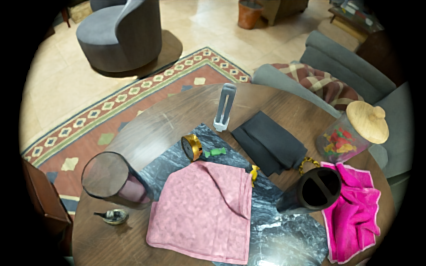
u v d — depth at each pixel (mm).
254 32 2239
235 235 317
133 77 1523
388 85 890
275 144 437
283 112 512
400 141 560
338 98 848
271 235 330
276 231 335
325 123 512
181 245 297
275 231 335
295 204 279
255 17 2098
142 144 401
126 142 398
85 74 1480
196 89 517
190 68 1670
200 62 1738
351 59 969
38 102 1256
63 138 1125
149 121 437
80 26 1263
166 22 2114
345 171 394
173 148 404
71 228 849
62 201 914
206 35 2042
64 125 1178
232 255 298
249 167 403
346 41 2614
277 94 551
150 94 1434
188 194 328
